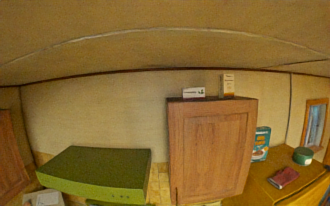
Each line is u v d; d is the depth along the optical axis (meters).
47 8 0.126
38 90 0.994
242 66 0.890
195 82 1.002
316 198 0.415
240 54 0.518
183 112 0.690
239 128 0.705
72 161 0.786
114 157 0.900
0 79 0.477
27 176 0.699
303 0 0.096
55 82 0.989
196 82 1.002
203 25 0.260
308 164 0.611
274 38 0.274
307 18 0.134
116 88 1.002
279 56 0.468
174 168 0.728
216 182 0.747
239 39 0.332
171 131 0.701
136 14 0.207
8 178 0.513
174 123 0.696
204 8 0.189
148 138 1.049
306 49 0.281
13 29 0.132
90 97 1.008
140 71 0.983
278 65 0.698
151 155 1.067
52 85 0.991
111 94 1.007
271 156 0.902
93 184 0.585
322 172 0.465
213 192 0.765
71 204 1.091
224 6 0.176
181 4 0.180
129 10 0.191
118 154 0.949
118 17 0.210
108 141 1.051
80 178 0.617
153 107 1.021
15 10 0.093
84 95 1.006
